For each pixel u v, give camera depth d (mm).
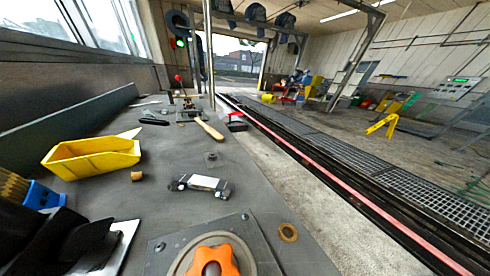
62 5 795
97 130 525
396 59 4743
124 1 2345
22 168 295
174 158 407
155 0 4556
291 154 1814
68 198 266
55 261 117
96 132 510
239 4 4418
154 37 3941
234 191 314
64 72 643
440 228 1019
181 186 296
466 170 1852
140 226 231
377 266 803
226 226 233
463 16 3529
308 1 3749
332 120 3545
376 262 820
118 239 203
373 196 1262
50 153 292
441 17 3817
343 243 901
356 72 3543
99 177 319
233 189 302
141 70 1945
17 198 193
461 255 871
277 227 248
